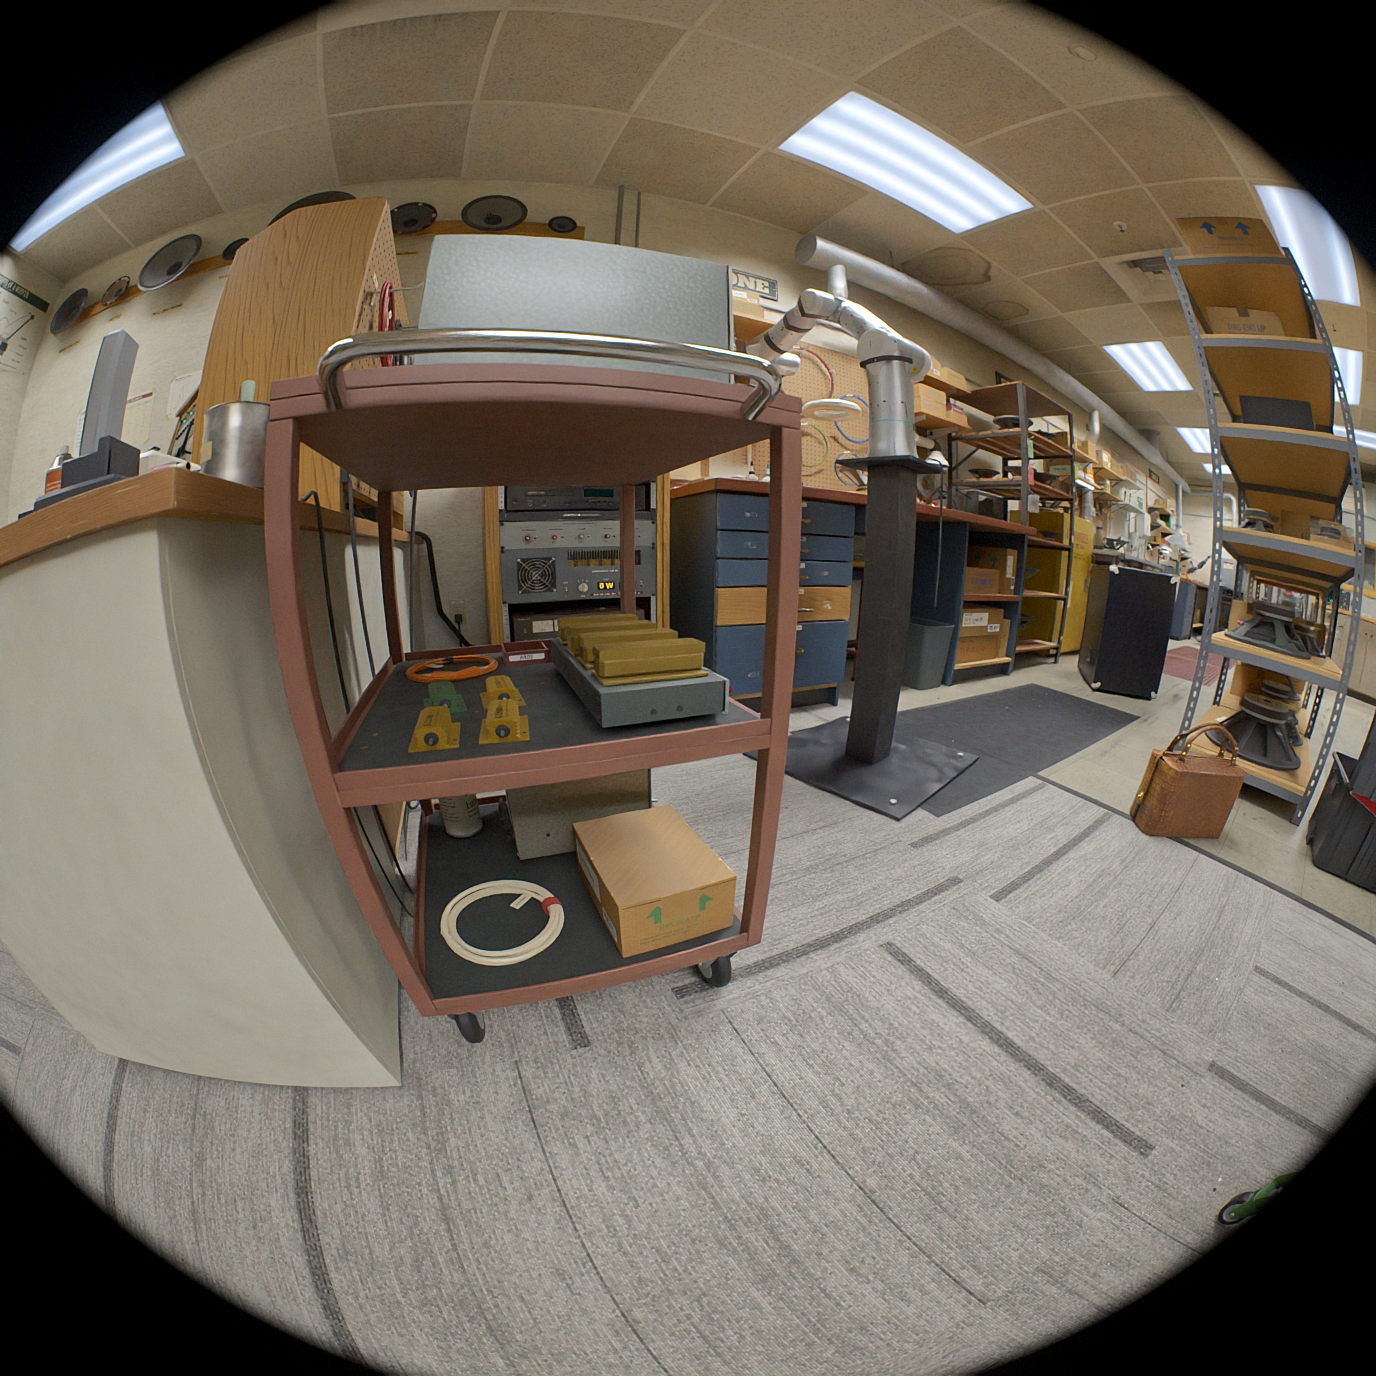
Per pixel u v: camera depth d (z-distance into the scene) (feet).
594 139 3.446
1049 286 5.757
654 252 1.074
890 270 6.003
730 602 5.233
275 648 1.322
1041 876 2.641
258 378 1.500
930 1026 1.676
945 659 7.041
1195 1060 0.859
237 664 1.038
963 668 7.523
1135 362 7.399
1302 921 1.196
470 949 1.650
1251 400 2.120
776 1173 1.038
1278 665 2.518
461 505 5.850
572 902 2.079
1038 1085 1.173
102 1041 0.587
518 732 1.454
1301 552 2.068
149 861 0.741
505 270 0.953
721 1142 1.203
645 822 2.246
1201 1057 0.852
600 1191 0.958
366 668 2.596
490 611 4.588
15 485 2.210
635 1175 1.044
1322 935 0.947
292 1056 1.023
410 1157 0.950
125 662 0.649
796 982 2.069
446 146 2.996
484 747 1.399
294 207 2.777
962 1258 0.443
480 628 6.424
